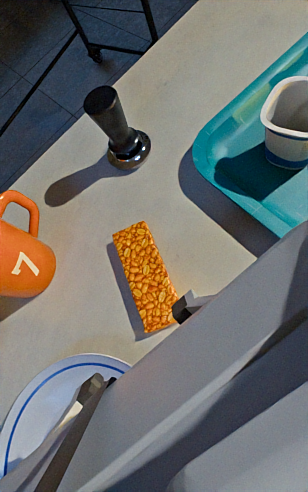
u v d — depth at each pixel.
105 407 0.092
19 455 0.273
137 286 0.292
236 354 0.065
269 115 0.270
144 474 0.061
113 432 0.077
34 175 0.410
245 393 0.058
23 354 0.320
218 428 0.056
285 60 0.324
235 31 0.390
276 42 0.364
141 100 0.398
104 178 0.371
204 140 0.319
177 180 0.338
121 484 0.064
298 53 0.322
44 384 0.285
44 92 1.666
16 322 0.337
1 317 0.345
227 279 0.283
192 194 0.326
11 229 0.282
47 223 0.373
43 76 1.368
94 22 1.754
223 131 0.325
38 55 1.811
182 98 0.378
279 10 0.380
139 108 0.394
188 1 1.566
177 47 0.413
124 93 0.413
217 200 0.314
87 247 0.343
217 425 0.057
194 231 0.310
